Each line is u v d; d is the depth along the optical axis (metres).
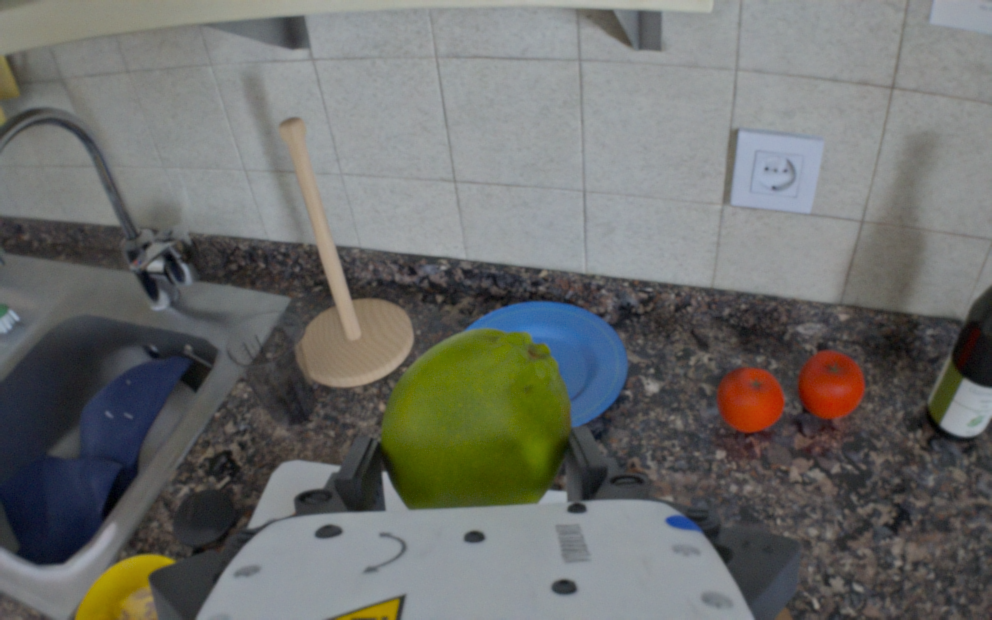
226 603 0.107
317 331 0.812
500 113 0.701
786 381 0.698
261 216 0.906
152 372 0.849
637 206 0.726
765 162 0.643
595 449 0.195
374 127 0.758
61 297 0.944
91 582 0.573
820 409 0.631
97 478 0.750
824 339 0.738
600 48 0.622
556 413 0.197
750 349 0.739
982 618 0.466
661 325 0.782
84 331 0.915
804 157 0.618
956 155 0.571
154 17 0.262
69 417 0.925
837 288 0.713
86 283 0.964
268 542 0.132
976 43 0.498
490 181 0.761
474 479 0.188
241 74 0.758
